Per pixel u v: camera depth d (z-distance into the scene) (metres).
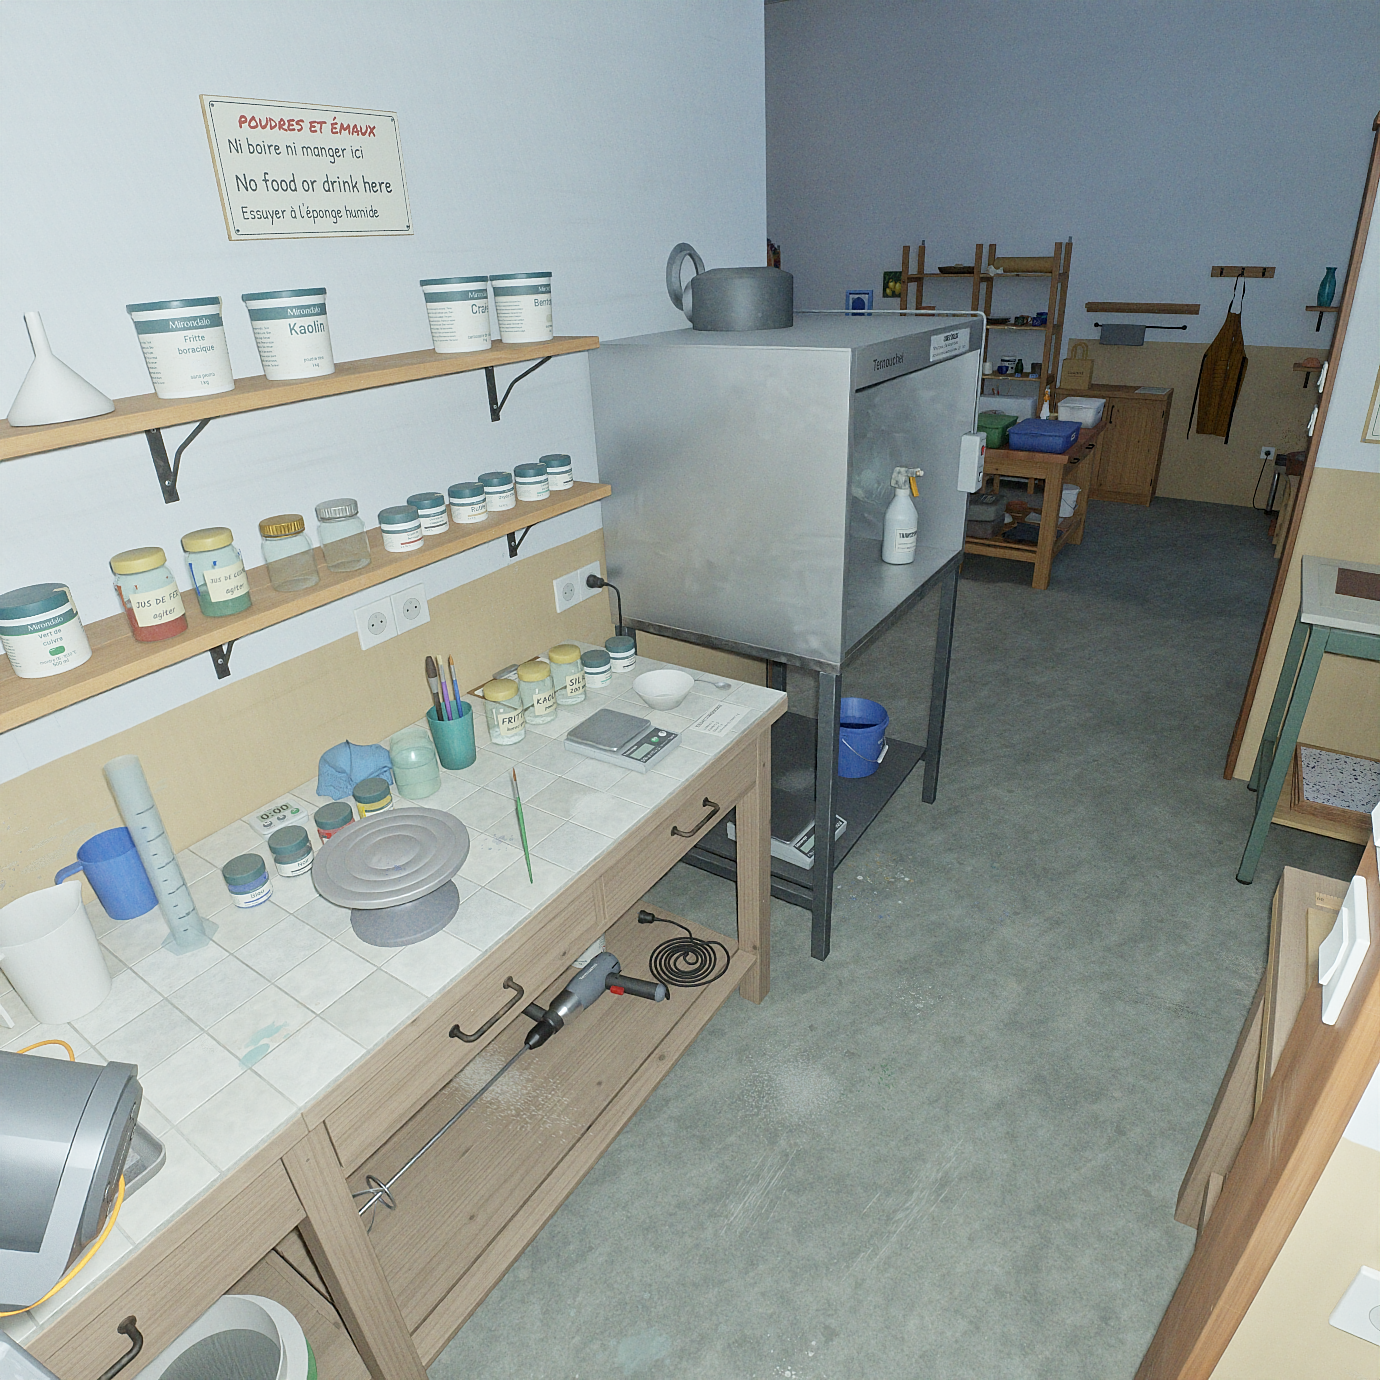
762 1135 1.861
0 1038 1.055
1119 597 4.601
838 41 6.354
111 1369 0.806
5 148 1.005
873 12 6.141
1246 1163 0.783
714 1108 1.928
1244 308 5.641
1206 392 5.927
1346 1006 0.592
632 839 1.446
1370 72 4.779
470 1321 1.529
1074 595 4.651
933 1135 1.839
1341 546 2.562
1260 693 2.860
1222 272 5.612
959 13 5.847
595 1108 1.749
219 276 1.269
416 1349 1.339
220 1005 1.104
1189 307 5.742
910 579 2.383
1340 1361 0.696
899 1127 1.862
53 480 1.143
